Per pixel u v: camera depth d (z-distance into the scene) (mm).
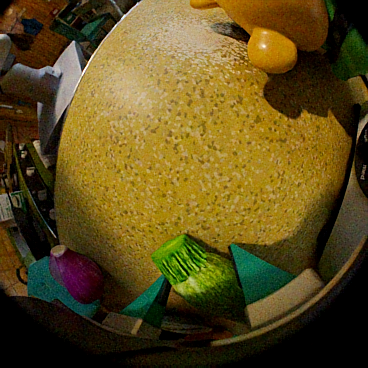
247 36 57
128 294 88
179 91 70
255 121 61
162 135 72
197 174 68
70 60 300
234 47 61
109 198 82
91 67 87
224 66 63
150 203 75
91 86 86
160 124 72
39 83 231
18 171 273
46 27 720
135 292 84
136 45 76
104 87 82
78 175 90
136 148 76
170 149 71
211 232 67
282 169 57
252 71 59
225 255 64
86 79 88
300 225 51
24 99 1242
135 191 77
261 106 59
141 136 75
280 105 56
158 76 72
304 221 50
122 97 78
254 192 61
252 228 61
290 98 54
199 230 68
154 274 77
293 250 50
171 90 71
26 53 707
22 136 532
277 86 56
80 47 362
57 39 1207
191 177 69
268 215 59
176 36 68
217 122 66
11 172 268
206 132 67
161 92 72
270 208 59
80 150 88
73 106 91
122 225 80
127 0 1157
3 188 316
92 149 85
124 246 81
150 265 77
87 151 86
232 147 64
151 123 74
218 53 63
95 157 84
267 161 60
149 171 74
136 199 77
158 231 74
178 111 70
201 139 68
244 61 60
